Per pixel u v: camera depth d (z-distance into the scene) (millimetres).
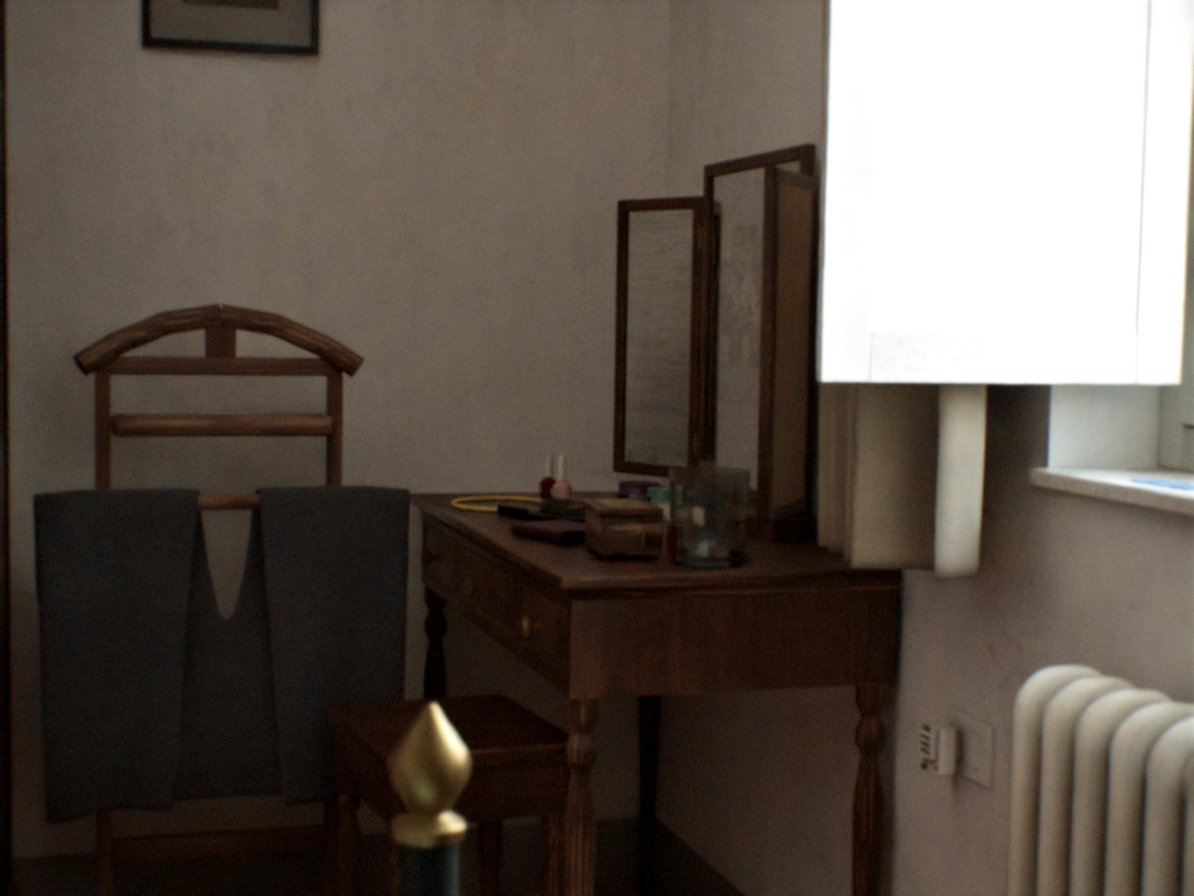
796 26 2771
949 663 2301
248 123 3151
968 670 2253
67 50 3057
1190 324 2022
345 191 3207
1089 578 1985
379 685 2946
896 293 1915
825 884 2682
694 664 2337
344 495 2918
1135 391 2090
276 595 2888
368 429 3251
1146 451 2100
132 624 2835
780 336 2480
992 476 2192
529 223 3306
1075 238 1962
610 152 3339
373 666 2945
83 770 2821
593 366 3361
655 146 3362
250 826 3246
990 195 1933
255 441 3196
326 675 2923
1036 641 2094
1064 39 1940
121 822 3181
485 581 2762
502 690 3360
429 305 3265
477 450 3311
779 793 2854
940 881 2328
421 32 3223
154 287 3127
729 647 2349
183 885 3220
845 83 1879
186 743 2914
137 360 2956
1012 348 1950
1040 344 1958
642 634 2314
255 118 3153
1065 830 1769
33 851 3143
